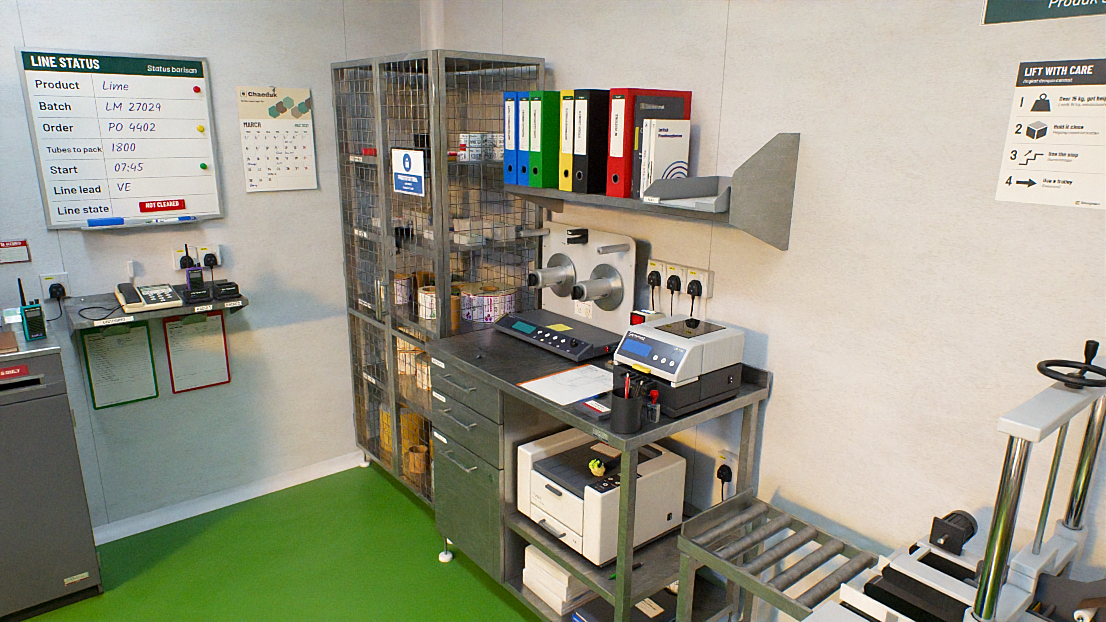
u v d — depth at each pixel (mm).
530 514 2303
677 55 2244
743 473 2196
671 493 2210
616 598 1948
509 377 2193
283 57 2923
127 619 2421
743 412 2158
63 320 2638
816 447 2078
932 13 1650
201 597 2537
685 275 2321
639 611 2225
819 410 2050
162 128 2691
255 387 3152
